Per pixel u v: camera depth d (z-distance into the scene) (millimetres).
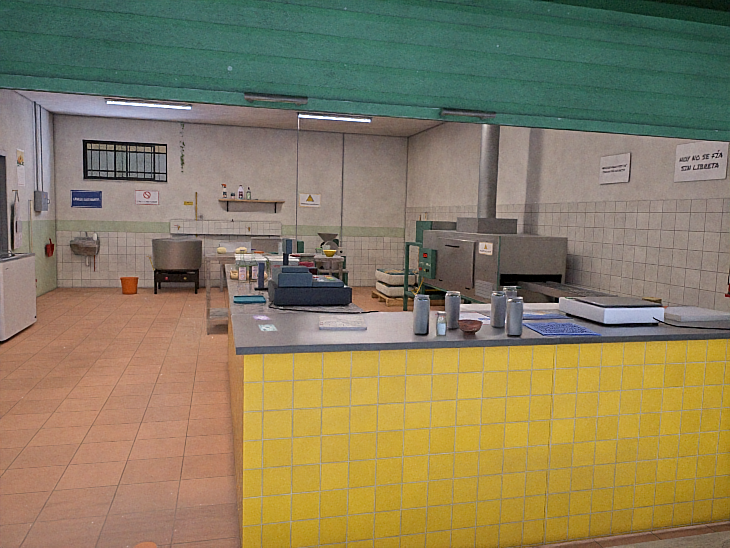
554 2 1886
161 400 4226
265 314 2703
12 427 3629
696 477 2643
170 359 5404
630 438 2528
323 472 2189
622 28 1988
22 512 2621
